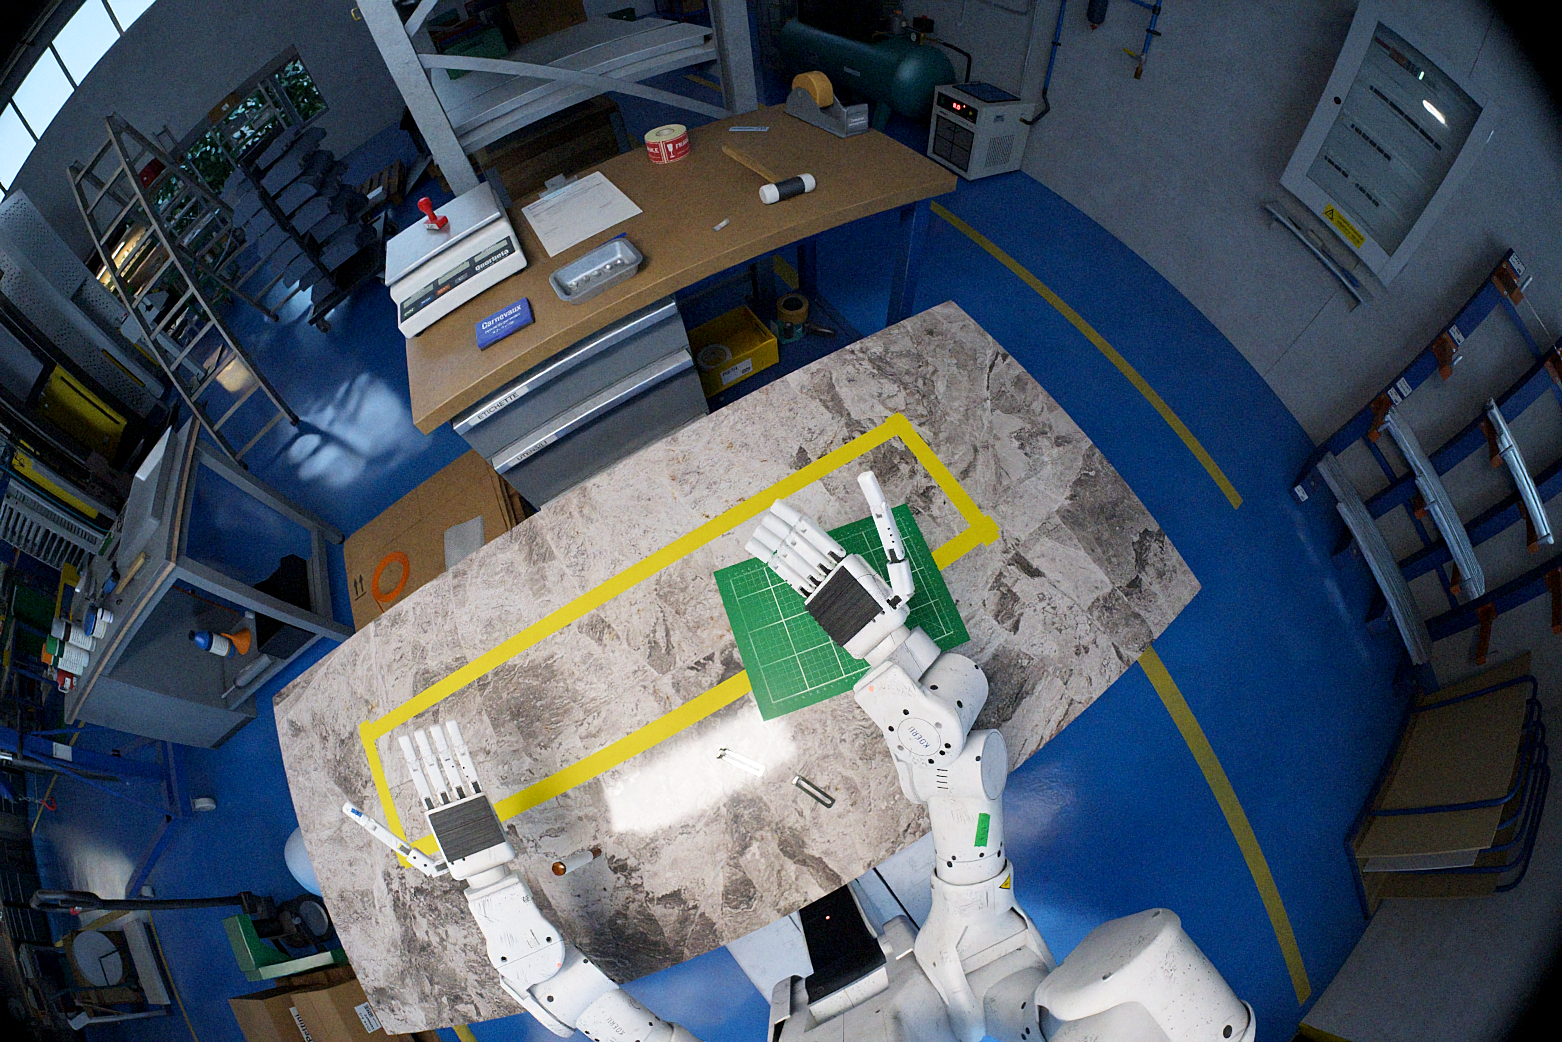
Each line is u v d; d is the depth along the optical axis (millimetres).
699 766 620
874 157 933
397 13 500
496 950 348
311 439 2013
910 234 1053
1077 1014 184
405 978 484
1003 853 429
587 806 606
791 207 860
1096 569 672
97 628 624
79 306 1515
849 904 677
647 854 577
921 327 874
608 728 647
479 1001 478
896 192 867
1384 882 663
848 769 604
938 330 868
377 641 721
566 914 544
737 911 540
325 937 1009
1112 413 1655
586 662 685
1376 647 1120
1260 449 1540
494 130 951
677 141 942
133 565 683
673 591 717
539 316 797
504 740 647
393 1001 461
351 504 1801
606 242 853
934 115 2135
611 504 780
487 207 815
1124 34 1202
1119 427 1629
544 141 2015
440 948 513
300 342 2438
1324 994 566
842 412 810
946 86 1968
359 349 2244
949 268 2004
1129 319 1845
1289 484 1464
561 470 1117
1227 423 1601
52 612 1622
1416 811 586
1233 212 1369
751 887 552
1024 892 1091
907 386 822
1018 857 1136
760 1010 1022
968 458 760
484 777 626
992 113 1887
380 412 1997
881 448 779
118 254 2484
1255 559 1369
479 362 770
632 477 796
